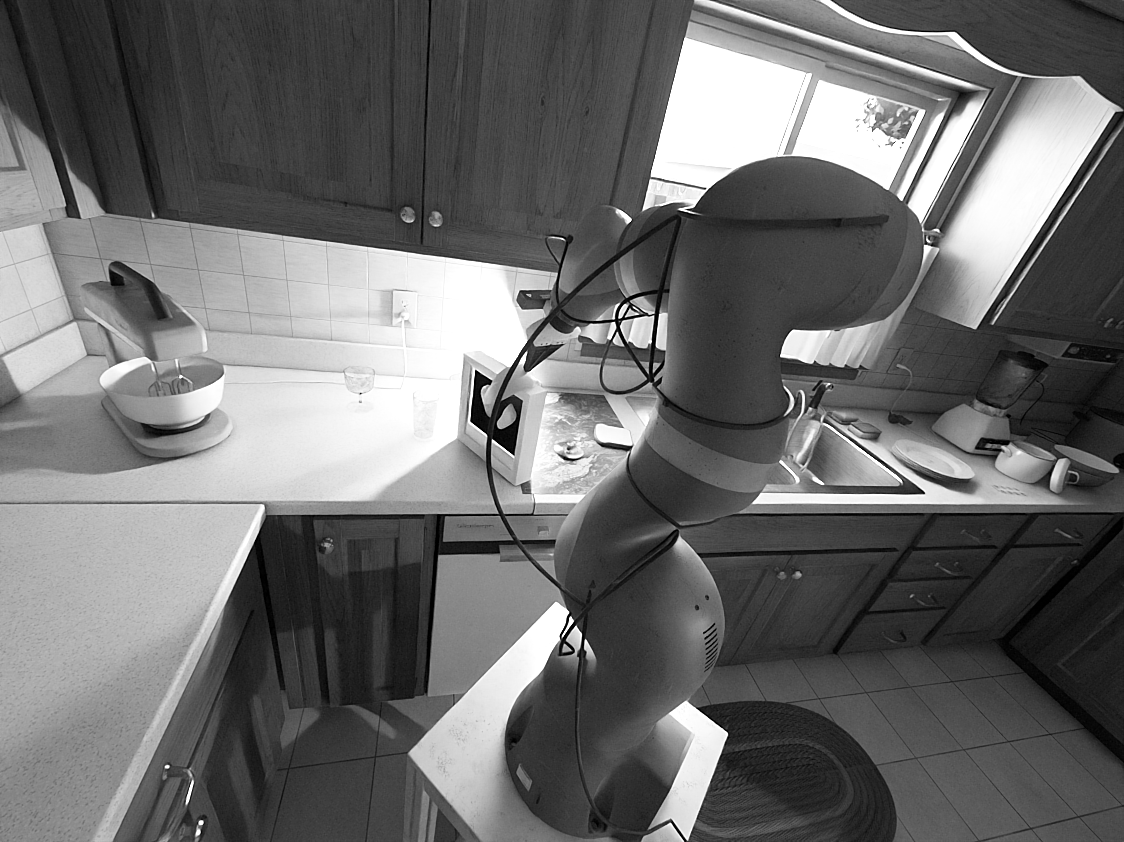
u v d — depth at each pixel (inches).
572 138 39.46
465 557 45.94
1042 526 64.44
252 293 51.89
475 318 58.38
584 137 39.60
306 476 40.44
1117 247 57.25
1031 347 70.02
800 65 55.56
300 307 53.62
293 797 49.51
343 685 51.56
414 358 58.84
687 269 15.19
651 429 18.93
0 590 27.43
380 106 35.88
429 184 39.01
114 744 22.09
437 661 53.31
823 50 54.82
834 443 68.65
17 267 42.76
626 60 37.51
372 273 53.33
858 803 58.38
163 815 25.77
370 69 34.55
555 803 25.22
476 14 34.31
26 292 43.83
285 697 57.69
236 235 48.81
